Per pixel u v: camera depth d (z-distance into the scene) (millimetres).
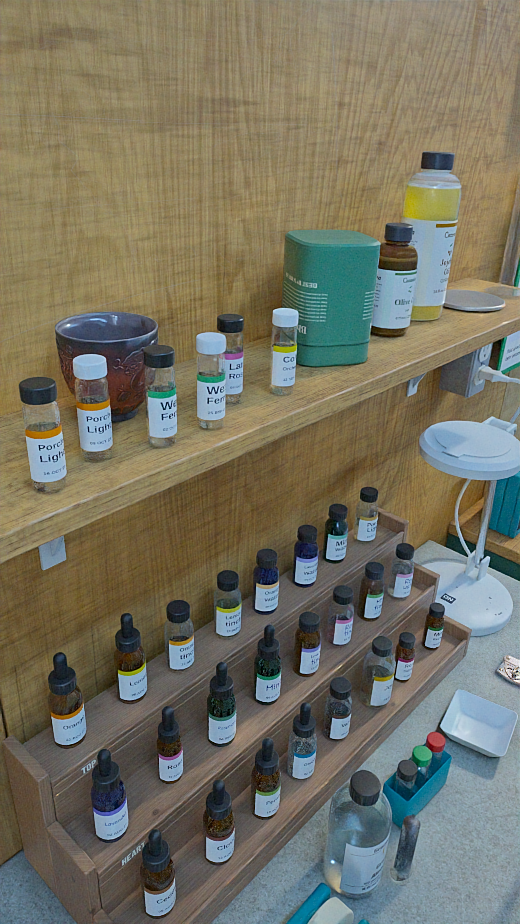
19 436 494
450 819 765
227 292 661
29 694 651
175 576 753
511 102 935
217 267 640
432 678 913
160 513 699
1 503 413
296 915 600
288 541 902
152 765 706
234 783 730
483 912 678
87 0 466
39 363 536
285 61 614
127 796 674
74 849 604
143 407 549
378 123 741
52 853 633
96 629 689
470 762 833
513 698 926
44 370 541
